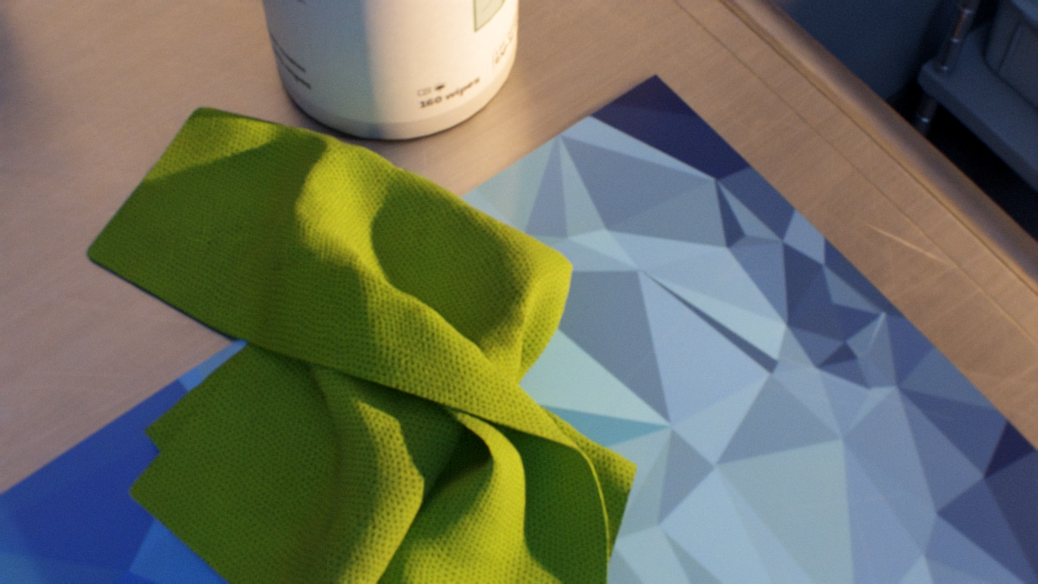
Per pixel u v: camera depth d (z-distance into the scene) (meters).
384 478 0.474
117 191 0.576
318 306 0.507
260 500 0.502
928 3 1.590
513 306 0.518
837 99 0.685
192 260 0.555
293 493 0.503
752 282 0.553
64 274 0.555
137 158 0.584
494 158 0.584
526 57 0.611
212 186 0.572
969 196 0.652
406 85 0.556
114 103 0.599
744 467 0.513
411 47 0.537
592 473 0.487
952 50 1.584
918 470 0.512
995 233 0.643
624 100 0.598
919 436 0.519
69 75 0.607
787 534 0.500
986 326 0.545
